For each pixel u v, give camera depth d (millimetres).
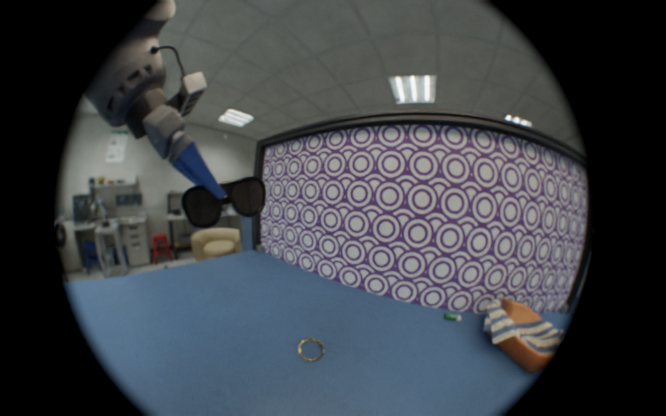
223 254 1750
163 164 1881
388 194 476
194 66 818
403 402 115
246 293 449
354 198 542
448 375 138
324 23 631
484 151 286
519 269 215
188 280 422
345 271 578
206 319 284
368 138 496
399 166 449
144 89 51
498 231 277
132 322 126
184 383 88
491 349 138
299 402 134
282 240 760
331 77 1410
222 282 478
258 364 205
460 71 731
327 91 1714
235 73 1178
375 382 176
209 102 1650
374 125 468
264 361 217
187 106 120
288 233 732
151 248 1788
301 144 659
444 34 412
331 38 808
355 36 755
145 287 273
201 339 216
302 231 683
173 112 77
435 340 254
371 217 513
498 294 257
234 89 1492
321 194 617
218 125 2557
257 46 838
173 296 310
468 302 323
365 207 522
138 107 56
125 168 1167
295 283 562
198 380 113
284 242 753
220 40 617
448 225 376
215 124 2482
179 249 2293
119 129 813
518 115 681
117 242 750
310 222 655
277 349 257
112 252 847
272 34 718
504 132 219
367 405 126
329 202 599
